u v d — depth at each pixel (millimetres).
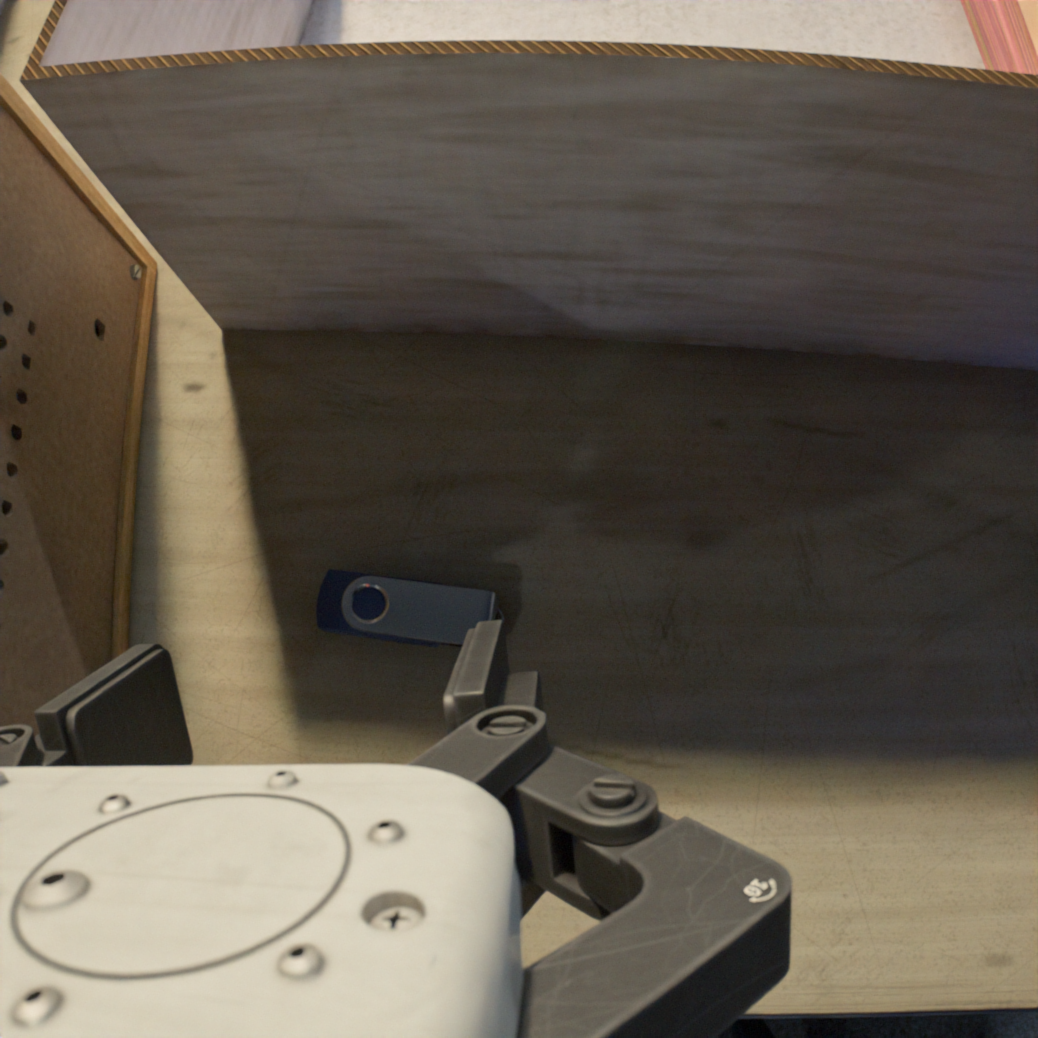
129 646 235
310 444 251
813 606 226
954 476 235
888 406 243
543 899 207
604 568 234
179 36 209
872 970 195
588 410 249
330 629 224
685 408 247
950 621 222
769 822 209
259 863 67
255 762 223
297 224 204
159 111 162
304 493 247
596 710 222
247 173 183
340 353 261
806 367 249
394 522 242
